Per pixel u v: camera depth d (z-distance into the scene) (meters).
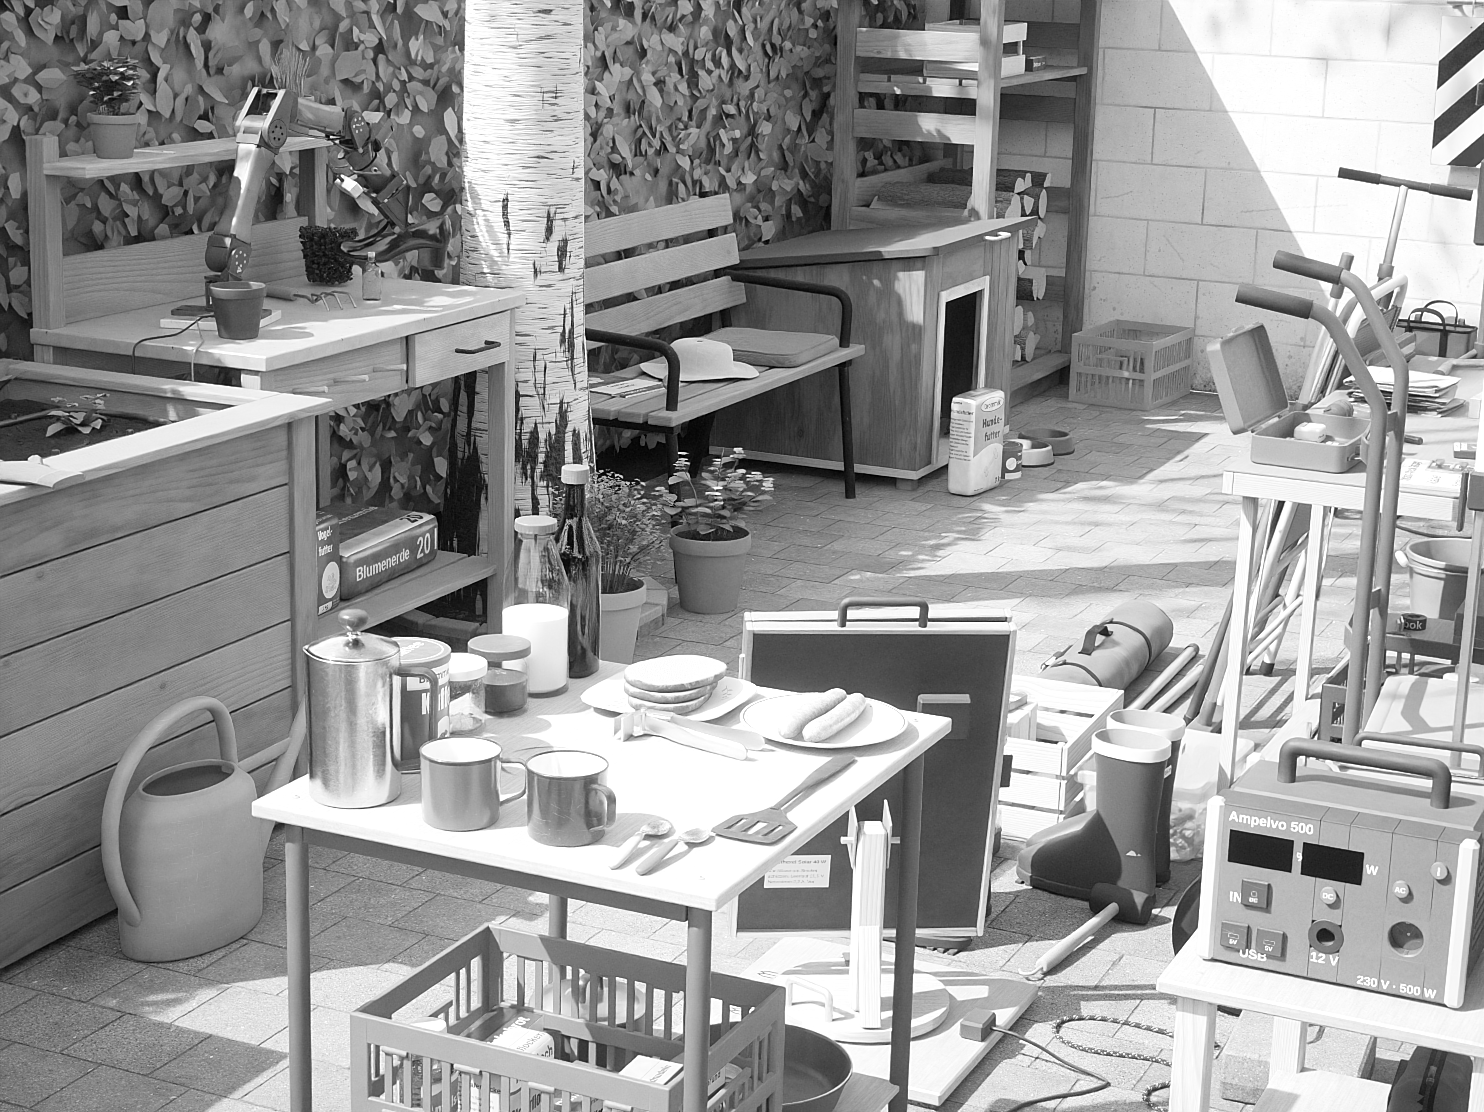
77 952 4.240
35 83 5.186
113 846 4.096
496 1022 3.089
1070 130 9.371
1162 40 9.158
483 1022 3.088
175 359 4.903
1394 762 3.013
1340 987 2.994
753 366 7.137
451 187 6.668
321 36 6.042
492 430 5.713
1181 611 6.464
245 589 4.590
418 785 2.863
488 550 5.785
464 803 2.716
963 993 4.095
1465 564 6.209
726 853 2.686
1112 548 7.072
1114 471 8.026
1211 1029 3.029
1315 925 2.986
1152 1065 3.937
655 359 7.202
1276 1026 3.556
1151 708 5.585
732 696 3.183
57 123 5.220
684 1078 2.667
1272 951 3.009
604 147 7.332
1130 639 5.800
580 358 6.033
